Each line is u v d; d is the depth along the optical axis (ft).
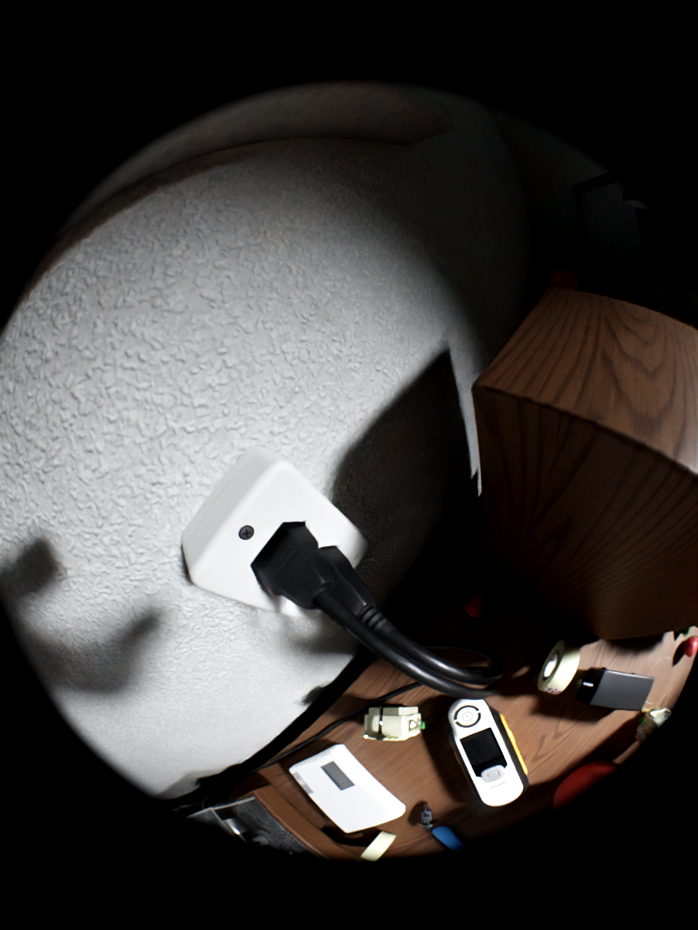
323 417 0.449
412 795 0.324
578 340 0.246
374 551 0.719
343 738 0.590
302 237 0.286
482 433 0.334
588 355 0.222
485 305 0.830
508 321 1.105
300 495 0.329
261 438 0.372
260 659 0.498
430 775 0.380
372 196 0.322
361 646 0.913
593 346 0.226
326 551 0.386
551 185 0.938
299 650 0.606
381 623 0.292
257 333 0.310
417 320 0.552
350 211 0.313
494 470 0.377
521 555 0.528
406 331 0.536
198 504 0.321
